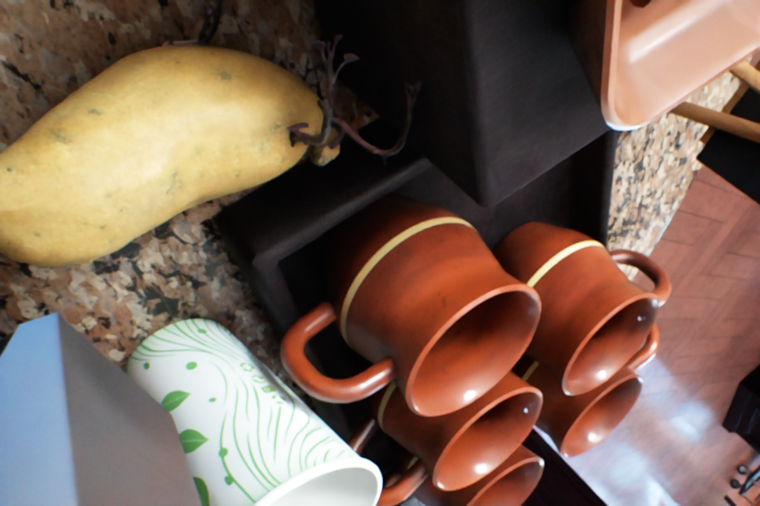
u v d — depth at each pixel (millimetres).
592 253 460
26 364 84
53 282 305
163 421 99
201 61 253
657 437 4901
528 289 351
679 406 4757
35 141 226
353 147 350
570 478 2909
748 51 271
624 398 572
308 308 403
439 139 279
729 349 4652
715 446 6345
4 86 248
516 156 275
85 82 263
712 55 267
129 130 237
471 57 230
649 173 568
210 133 251
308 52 313
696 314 3816
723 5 273
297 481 303
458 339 403
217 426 323
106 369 93
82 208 228
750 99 455
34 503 68
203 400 331
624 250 516
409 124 273
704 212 3058
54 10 243
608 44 218
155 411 99
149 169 239
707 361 4506
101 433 80
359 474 359
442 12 225
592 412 582
